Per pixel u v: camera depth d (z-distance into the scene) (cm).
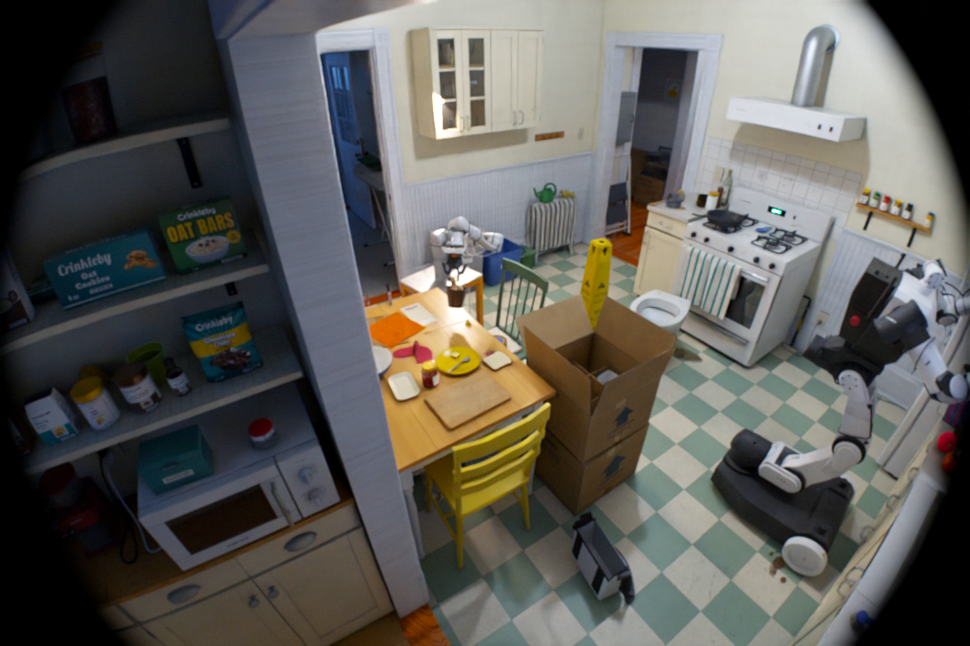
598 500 218.5
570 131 420.0
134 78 79.2
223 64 78.1
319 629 149.2
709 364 308.9
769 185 305.2
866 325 142.3
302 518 116.0
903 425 203.2
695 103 501.1
